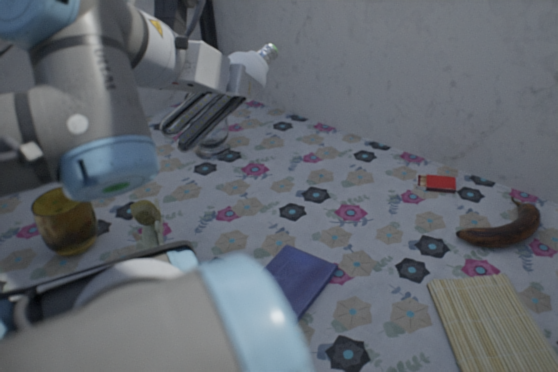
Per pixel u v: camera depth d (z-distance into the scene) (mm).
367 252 656
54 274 607
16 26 262
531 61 696
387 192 791
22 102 256
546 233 694
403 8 794
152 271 296
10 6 265
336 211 743
